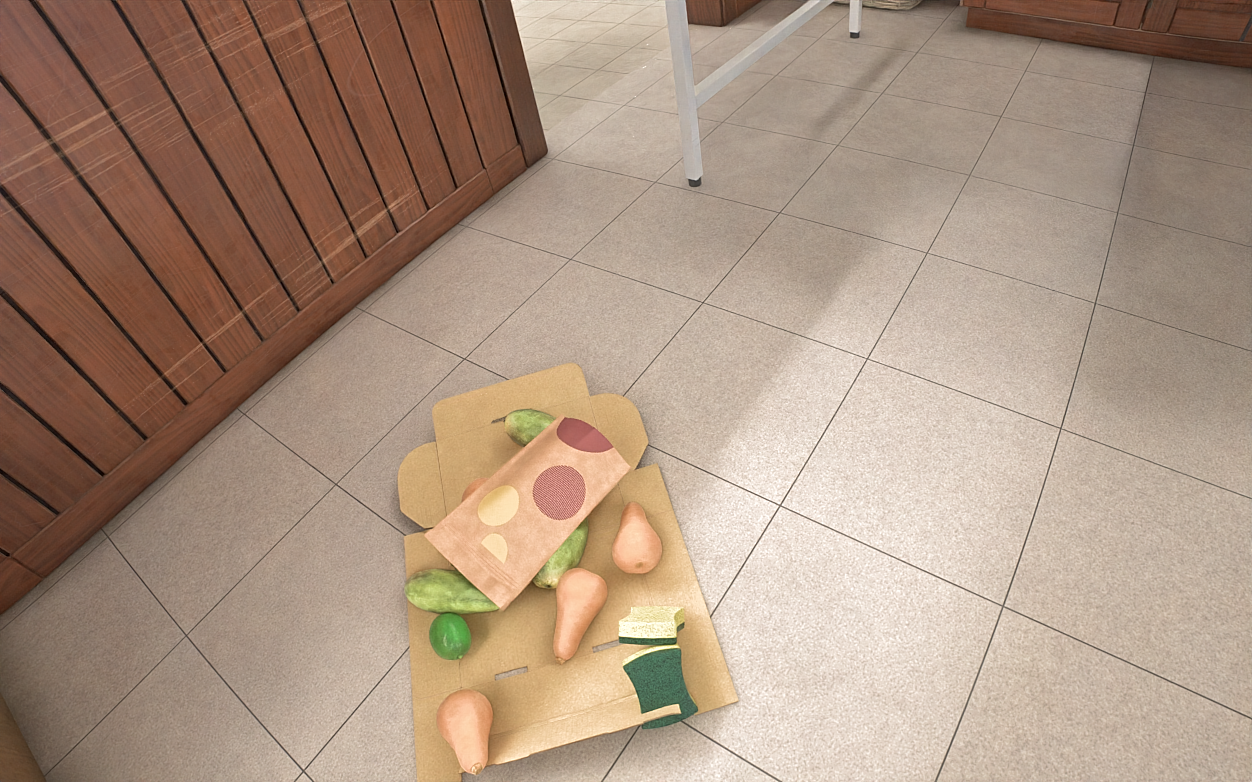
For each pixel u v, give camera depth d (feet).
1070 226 4.294
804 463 3.350
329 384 4.262
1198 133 4.881
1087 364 3.488
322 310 4.550
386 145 4.529
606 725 2.496
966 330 3.789
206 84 3.409
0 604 3.340
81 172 3.061
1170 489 2.912
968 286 4.032
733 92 6.250
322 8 3.785
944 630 2.678
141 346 3.597
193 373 3.917
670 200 5.104
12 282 2.970
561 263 4.755
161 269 3.555
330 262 4.490
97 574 3.475
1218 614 2.501
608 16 8.300
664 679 2.525
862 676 2.612
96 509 3.634
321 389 4.241
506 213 5.322
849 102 5.837
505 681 2.803
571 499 3.068
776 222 4.732
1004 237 4.302
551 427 3.343
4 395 3.086
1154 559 2.706
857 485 3.218
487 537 2.986
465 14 4.652
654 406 3.743
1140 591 2.626
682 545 3.131
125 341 3.511
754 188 5.064
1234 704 2.275
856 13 6.633
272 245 4.088
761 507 3.218
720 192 5.087
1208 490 2.873
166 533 3.611
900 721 2.468
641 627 2.606
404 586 2.978
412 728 2.715
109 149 3.130
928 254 4.284
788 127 5.648
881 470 3.253
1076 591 2.681
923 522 3.029
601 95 6.603
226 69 3.467
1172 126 4.994
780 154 5.357
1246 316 3.540
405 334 4.484
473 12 4.702
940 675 2.559
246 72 3.564
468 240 5.141
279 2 3.566
